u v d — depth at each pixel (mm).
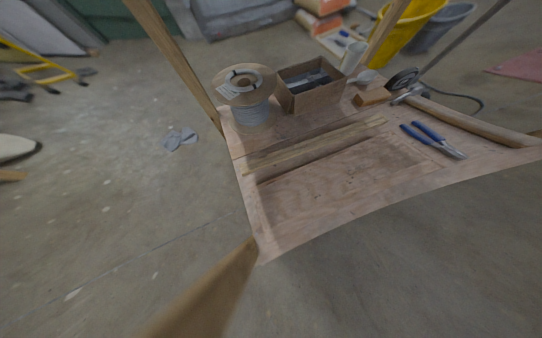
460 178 382
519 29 1109
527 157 401
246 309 495
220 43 1569
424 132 454
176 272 559
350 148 425
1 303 591
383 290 502
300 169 400
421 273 523
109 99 1135
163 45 354
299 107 494
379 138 436
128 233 645
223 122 549
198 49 1521
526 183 656
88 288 574
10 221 719
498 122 798
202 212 660
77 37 1437
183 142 870
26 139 902
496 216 602
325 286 507
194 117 1009
